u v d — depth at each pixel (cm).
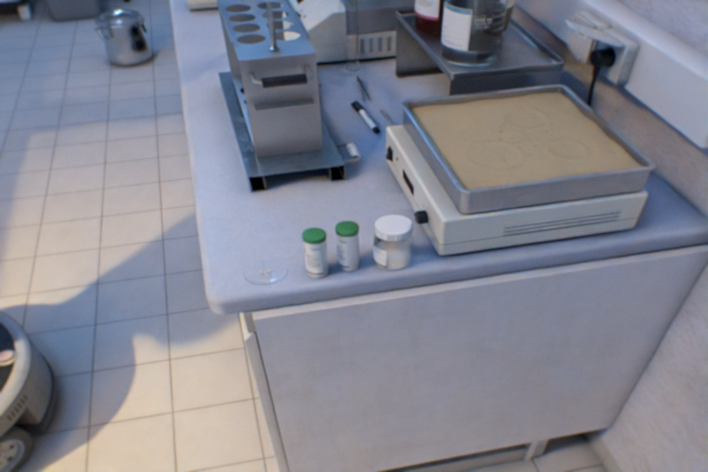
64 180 263.2
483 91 119.4
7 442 157.2
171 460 164.8
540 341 117.6
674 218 107.6
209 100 141.6
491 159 99.6
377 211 109.9
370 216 108.9
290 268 99.1
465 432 139.9
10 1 401.4
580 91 136.4
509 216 95.8
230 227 107.0
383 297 99.2
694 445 123.8
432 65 150.7
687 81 97.3
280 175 118.7
